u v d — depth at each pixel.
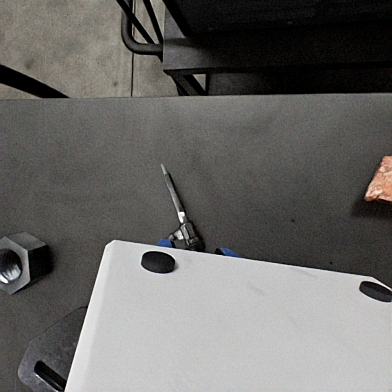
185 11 0.428
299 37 0.469
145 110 0.168
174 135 0.165
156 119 0.167
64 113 0.182
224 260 0.065
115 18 1.085
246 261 0.067
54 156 0.185
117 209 0.176
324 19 0.431
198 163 0.162
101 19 1.100
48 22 1.157
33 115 0.188
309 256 0.149
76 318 0.179
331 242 0.147
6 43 1.212
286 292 0.055
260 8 0.403
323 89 0.798
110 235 0.178
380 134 0.139
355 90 0.778
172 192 0.160
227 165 0.158
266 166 0.153
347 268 0.145
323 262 0.148
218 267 0.060
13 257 0.193
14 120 0.191
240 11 0.412
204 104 0.159
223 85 0.865
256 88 0.841
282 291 0.056
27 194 0.191
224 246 0.160
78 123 0.180
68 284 0.187
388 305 0.060
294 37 0.471
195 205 0.163
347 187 0.144
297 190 0.149
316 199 0.147
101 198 0.178
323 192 0.146
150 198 0.170
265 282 0.058
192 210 0.164
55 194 0.186
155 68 1.055
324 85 0.796
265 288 0.055
